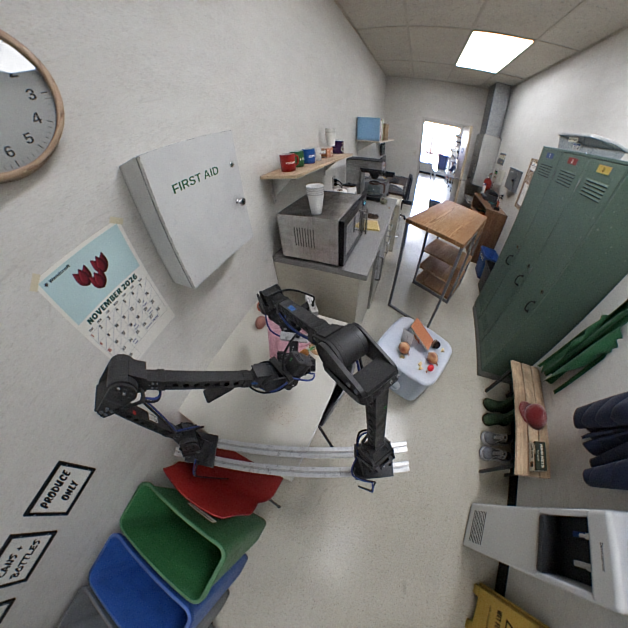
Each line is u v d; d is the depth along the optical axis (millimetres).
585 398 645
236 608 571
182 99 411
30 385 252
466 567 658
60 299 318
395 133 3248
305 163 1092
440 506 985
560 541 329
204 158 495
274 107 796
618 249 466
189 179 483
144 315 608
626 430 320
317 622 538
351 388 349
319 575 753
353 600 628
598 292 644
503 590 464
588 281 654
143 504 556
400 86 2473
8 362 204
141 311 593
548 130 1010
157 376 367
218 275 934
